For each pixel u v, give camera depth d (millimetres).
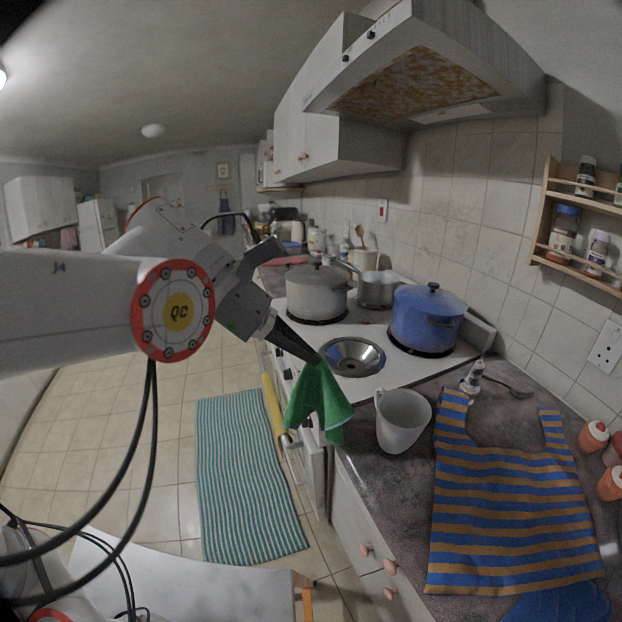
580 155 302
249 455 1211
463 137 592
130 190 3211
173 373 1755
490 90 330
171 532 733
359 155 801
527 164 441
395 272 1075
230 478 1066
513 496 278
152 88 1084
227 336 2303
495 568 185
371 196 1176
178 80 1111
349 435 426
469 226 689
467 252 723
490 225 614
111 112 1161
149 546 631
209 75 1177
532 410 452
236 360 1982
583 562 126
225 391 1651
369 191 1182
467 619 133
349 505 519
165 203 231
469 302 757
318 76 758
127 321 119
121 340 119
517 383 541
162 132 2023
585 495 238
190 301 163
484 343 645
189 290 160
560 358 473
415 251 967
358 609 548
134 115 1431
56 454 816
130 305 117
